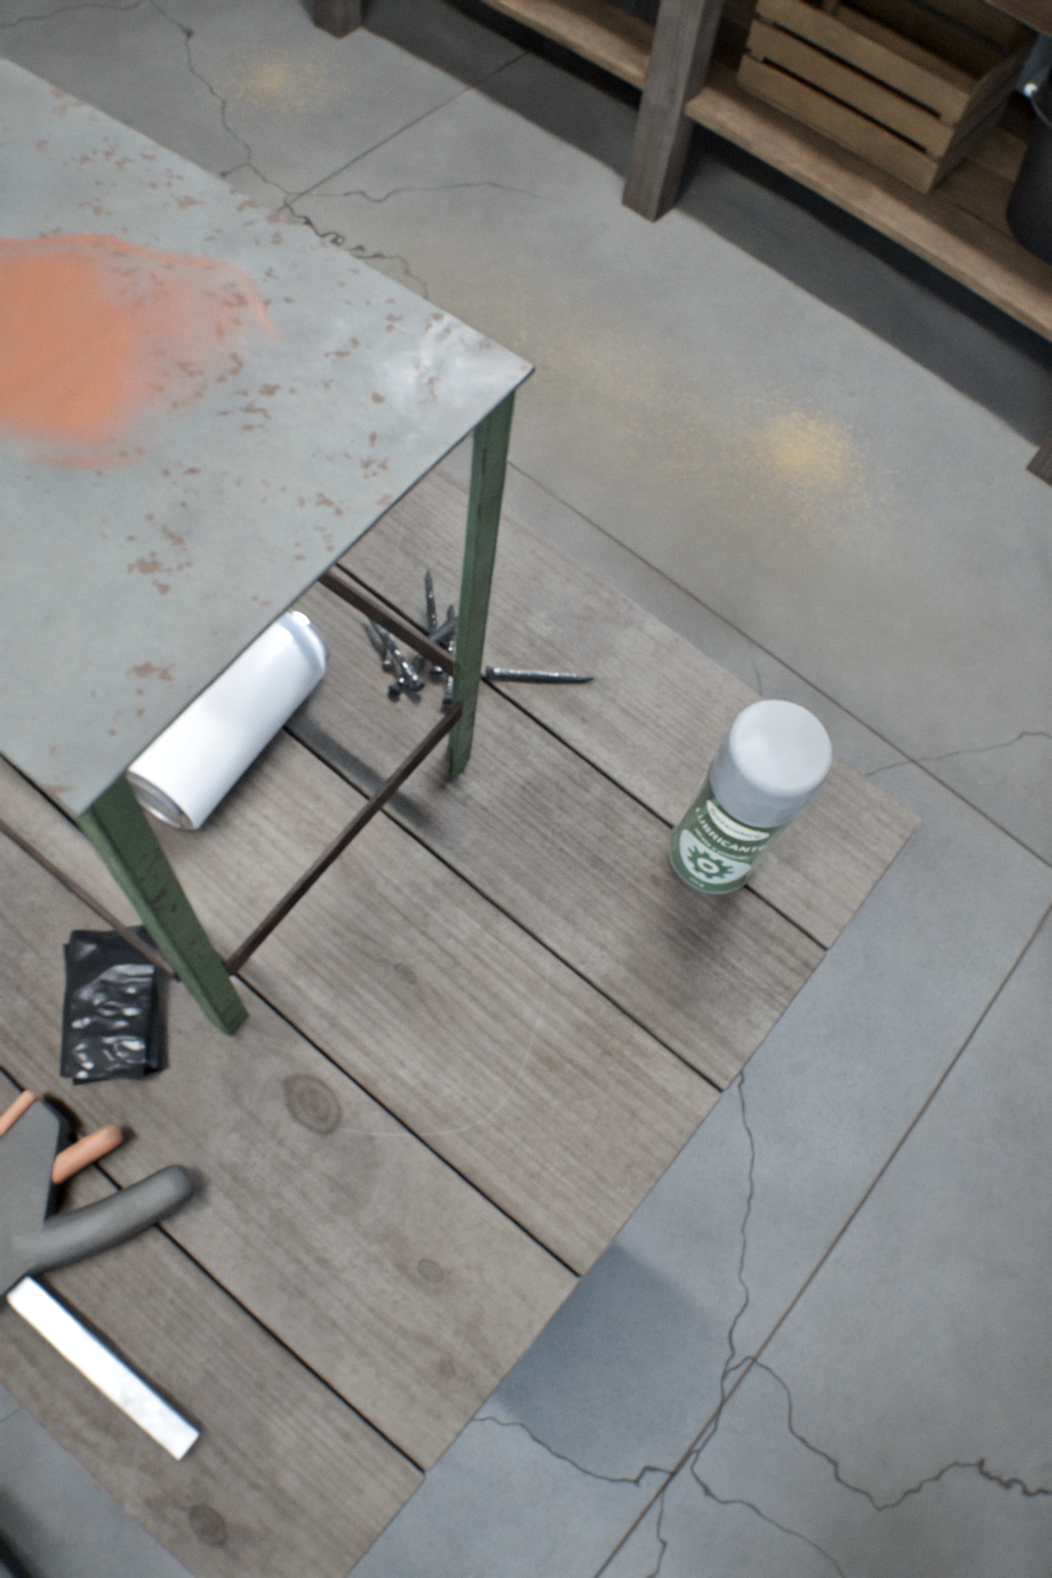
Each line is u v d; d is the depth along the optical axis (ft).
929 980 5.342
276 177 7.135
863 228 7.445
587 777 2.859
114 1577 4.049
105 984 2.459
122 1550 4.092
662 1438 4.446
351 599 2.585
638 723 2.932
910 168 6.264
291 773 2.791
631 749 2.900
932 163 6.154
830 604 6.152
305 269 1.705
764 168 7.602
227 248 1.711
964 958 5.402
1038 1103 5.144
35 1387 2.193
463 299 6.818
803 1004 5.242
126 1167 2.388
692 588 6.108
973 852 5.633
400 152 7.330
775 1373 4.584
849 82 6.111
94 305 1.640
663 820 2.842
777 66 6.686
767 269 7.177
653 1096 2.556
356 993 2.589
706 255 7.175
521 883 2.732
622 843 2.796
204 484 1.527
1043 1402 4.607
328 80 7.594
